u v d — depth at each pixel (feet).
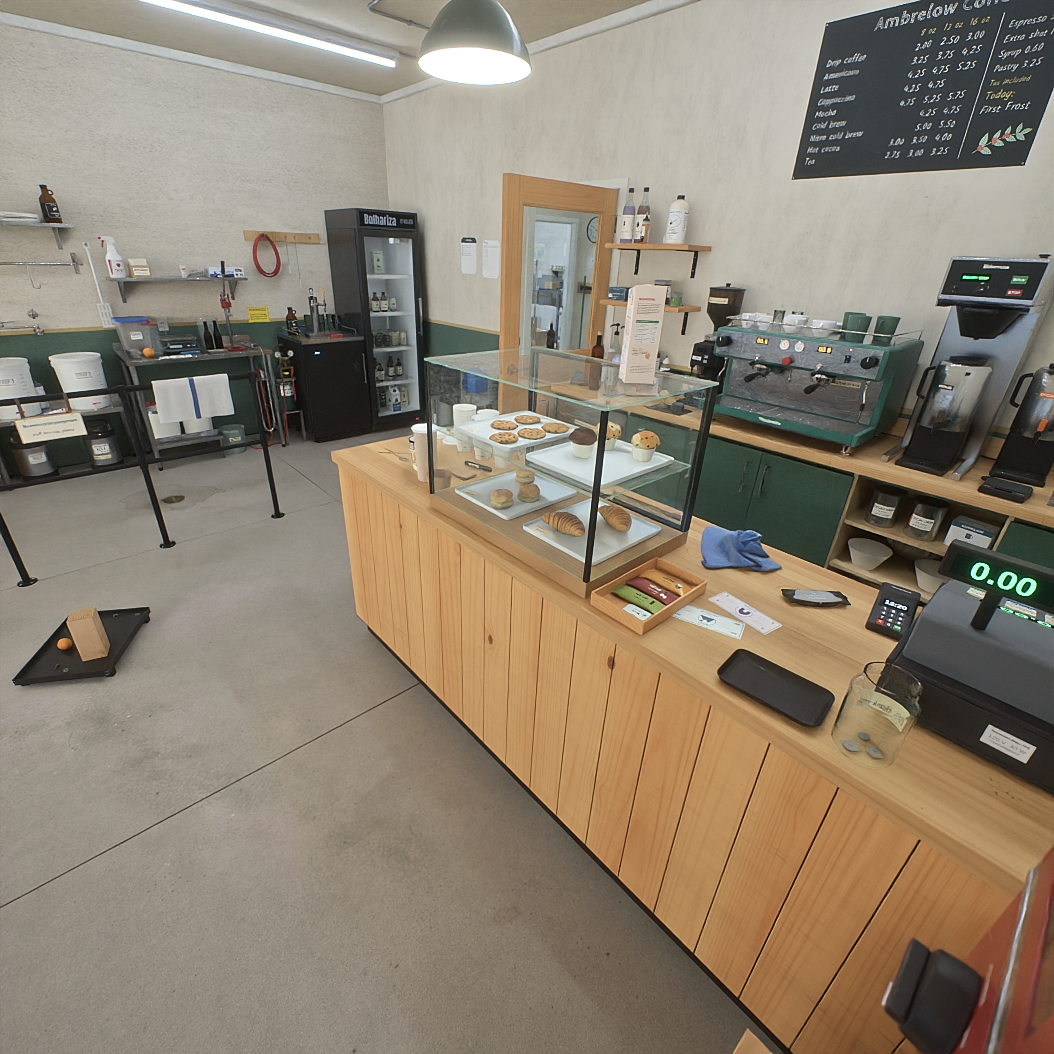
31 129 11.415
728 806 3.569
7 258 11.873
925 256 7.581
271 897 4.862
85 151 12.086
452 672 6.203
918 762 2.855
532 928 4.710
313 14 10.314
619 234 11.114
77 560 9.876
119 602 8.770
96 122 12.035
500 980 4.360
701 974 4.439
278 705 6.916
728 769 3.480
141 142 12.659
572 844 5.403
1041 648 2.726
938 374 6.760
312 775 6.013
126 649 7.764
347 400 16.230
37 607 8.574
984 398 6.957
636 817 4.356
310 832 5.422
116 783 5.832
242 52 12.465
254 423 16.719
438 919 4.750
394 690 7.223
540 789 5.418
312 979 4.321
